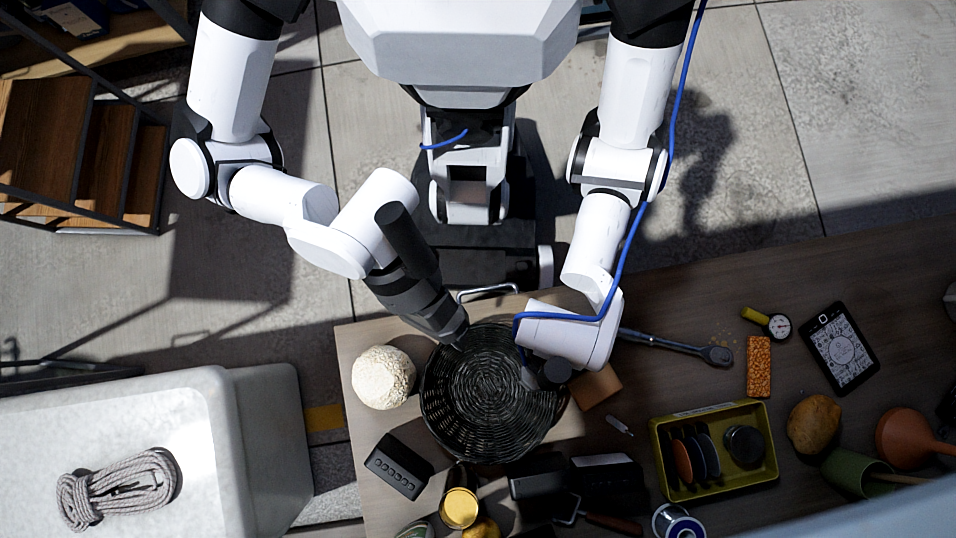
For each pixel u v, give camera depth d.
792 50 1.912
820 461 0.861
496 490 0.854
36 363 1.677
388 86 1.872
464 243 1.616
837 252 0.919
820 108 1.877
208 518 1.074
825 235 1.809
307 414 1.697
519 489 0.750
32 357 1.713
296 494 1.463
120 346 1.724
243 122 0.570
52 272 1.760
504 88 0.598
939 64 1.915
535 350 0.601
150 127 1.778
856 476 0.768
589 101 1.869
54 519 1.066
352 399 0.874
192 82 0.530
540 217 1.804
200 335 1.733
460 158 0.918
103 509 1.038
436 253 1.588
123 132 1.575
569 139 1.847
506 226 1.625
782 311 0.902
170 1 1.639
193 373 1.128
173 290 1.755
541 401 0.838
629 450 0.865
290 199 0.521
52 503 1.071
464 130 0.815
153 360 1.718
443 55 0.502
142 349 1.723
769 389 0.867
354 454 0.861
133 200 1.737
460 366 0.880
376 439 0.865
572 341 0.574
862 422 0.874
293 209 0.509
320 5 1.922
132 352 1.721
